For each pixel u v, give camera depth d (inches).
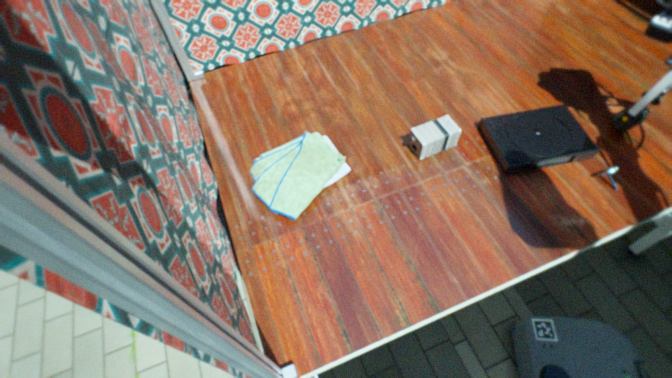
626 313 48.64
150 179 13.70
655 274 51.35
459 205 27.31
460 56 36.93
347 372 46.24
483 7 41.56
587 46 36.89
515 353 45.09
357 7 38.44
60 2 10.63
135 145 13.06
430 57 37.06
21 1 8.51
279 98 34.71
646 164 28.59
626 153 29.27
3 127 6.49
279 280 24.71
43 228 4.88
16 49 7.85
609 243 54.23
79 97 10.05
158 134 17.07
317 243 26.11
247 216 27.62
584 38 37.62
